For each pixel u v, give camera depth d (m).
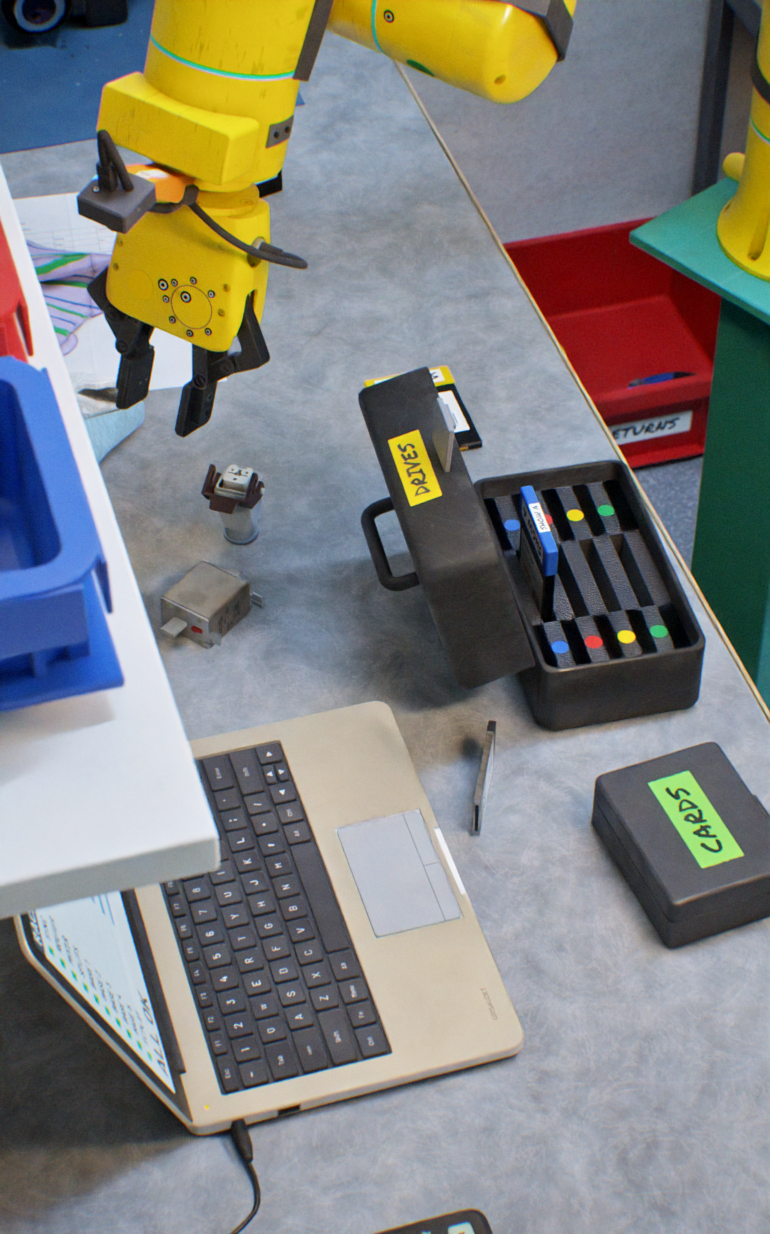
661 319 3.513
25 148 2.219
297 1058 1.469
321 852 1.586
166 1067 1.435
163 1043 1.456
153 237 1.567
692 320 3.474
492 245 2.109
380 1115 1.453
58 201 2.158
